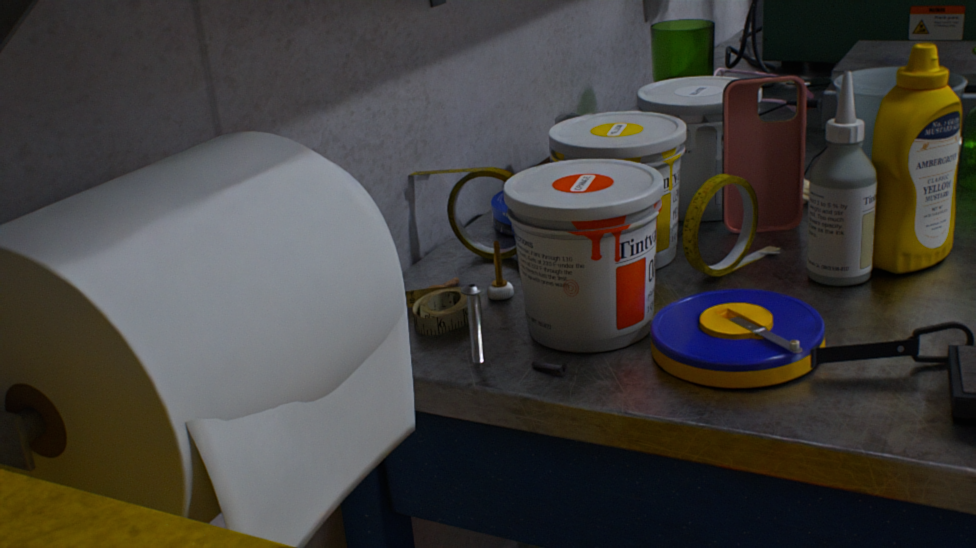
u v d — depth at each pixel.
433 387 0.828
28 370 0.525
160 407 0.490
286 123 0.874
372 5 0.966
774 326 0.810
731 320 0.821
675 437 0.745
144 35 0.728
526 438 0.841
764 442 0.715
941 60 1.322
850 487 0.699
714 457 0.737
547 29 1.303
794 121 1.026
